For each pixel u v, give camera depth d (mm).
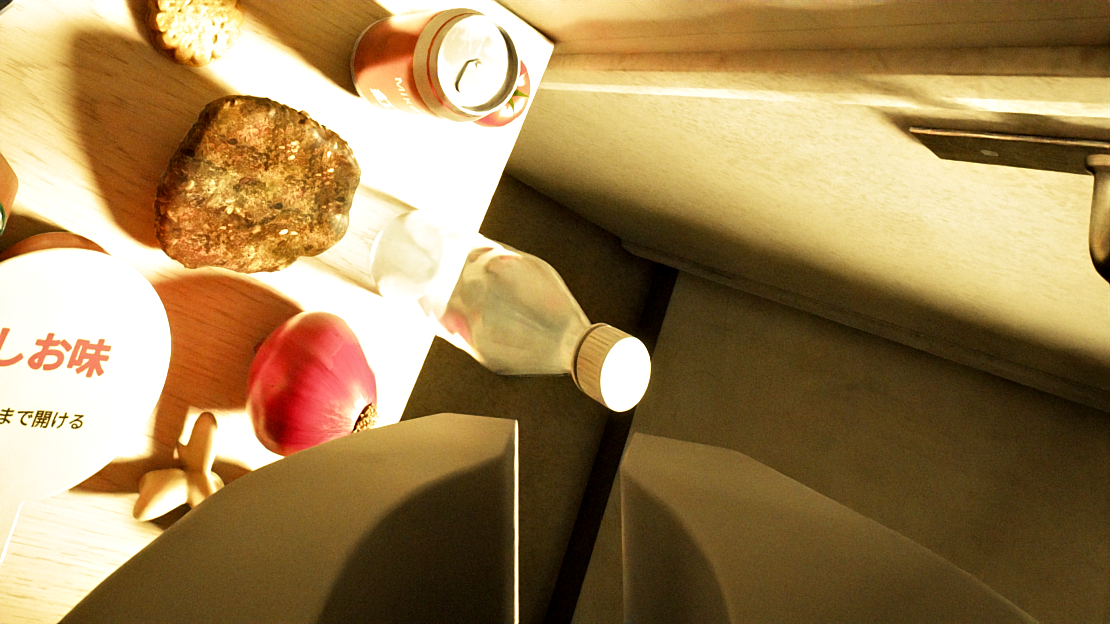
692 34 436
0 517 262
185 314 397
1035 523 891
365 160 462
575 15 492
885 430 1070
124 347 288
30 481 268
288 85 440
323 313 400
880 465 1052
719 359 1337
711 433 1274
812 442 1139
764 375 1255
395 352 461
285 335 380
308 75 447
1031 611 849
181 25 397
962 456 984
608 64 524
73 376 278
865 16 333
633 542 71
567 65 566
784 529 61
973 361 932
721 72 434
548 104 753
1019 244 516
